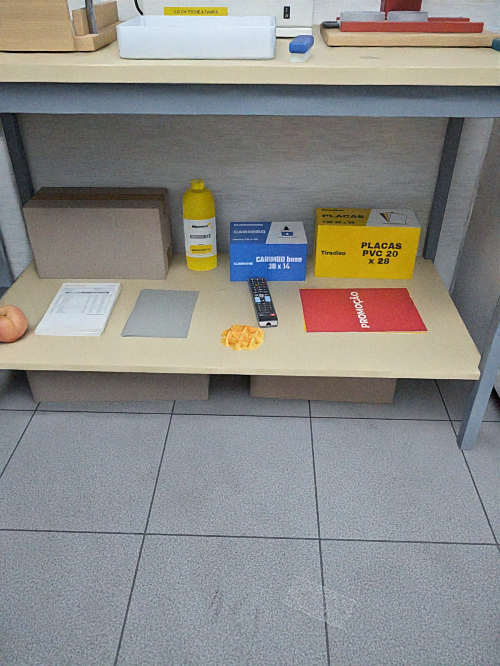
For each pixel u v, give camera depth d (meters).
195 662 0.874
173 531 1.073
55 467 1.207
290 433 1.294
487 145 1.408
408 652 0.887
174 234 1.600
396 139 1.426
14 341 1.227
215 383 1.446
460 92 0.827
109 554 1.032
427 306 1.352
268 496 1.143
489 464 1.216
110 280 1.458
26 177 1.468
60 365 1.161
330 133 1.423
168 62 0.815
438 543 1.052
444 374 1.140
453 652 0.887
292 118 1.405
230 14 1.022
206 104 0.849
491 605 0.952
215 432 1.297
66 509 1.116
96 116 1.418
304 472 1.197
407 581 0.988
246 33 0.810
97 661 0.875
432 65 0.796
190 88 0.837
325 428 1.308
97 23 0.950
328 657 0.881
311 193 1.516
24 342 1.223
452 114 0.845
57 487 1.162
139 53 0.830
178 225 1.583
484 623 0.926
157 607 0.948
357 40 0.947
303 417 1.340
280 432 1.297
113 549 1.040
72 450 1.249
